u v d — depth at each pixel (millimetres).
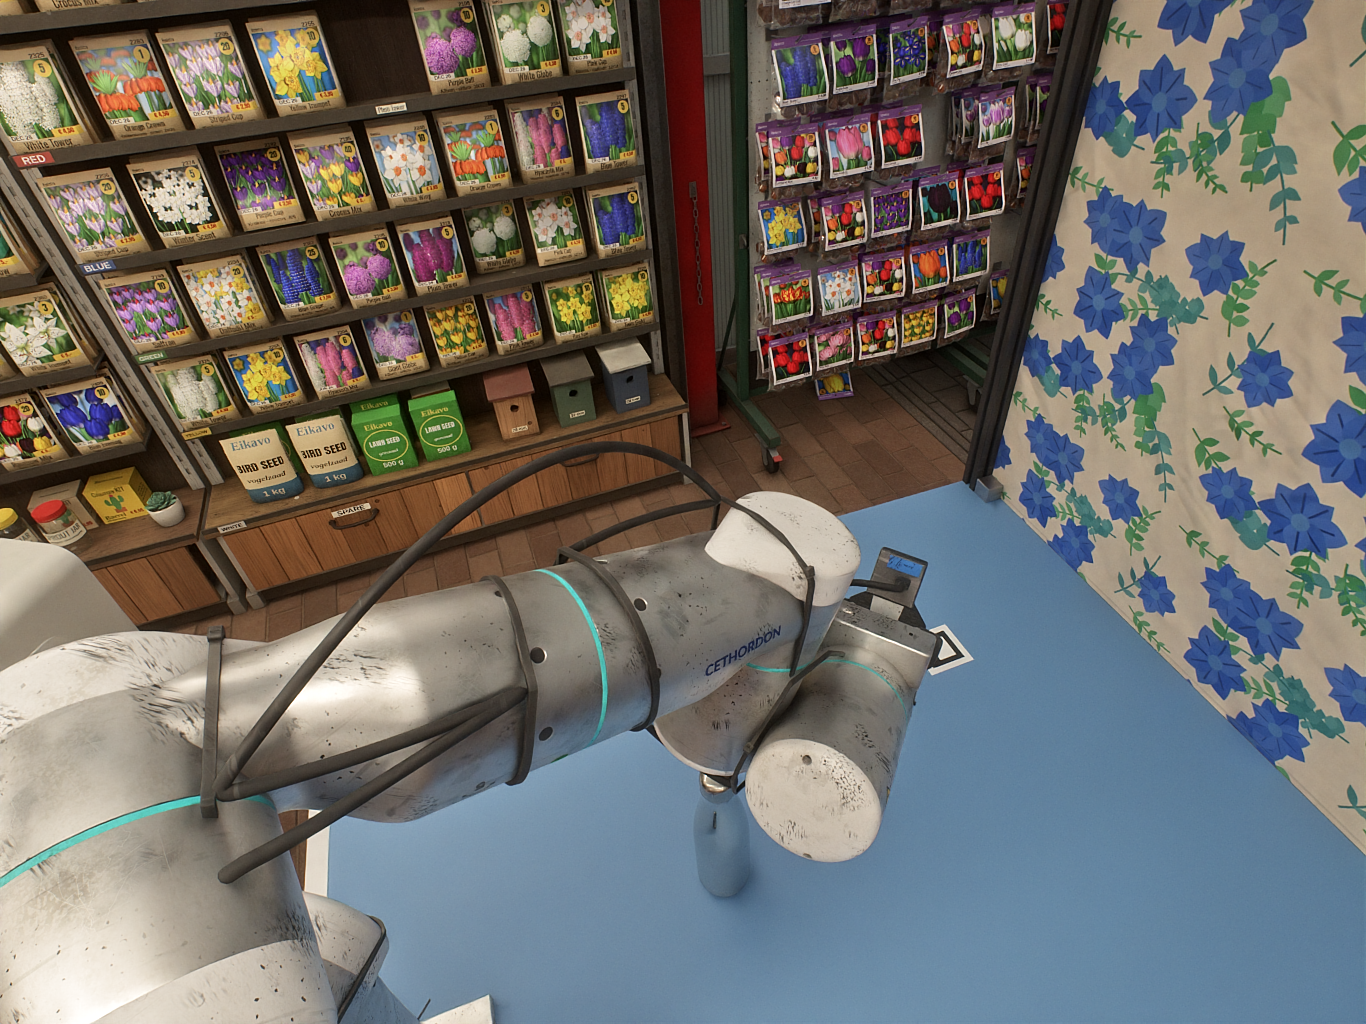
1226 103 910
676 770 1124
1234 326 971
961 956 918
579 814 1081
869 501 2661
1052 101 1110
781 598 487
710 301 2705
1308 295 875
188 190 1825
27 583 1326
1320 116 817
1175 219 1012
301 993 262
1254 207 909
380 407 2365
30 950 239
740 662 470
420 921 982
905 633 634
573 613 393
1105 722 1146
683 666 430
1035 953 916
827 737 525
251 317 2032
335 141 1891
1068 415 1297
